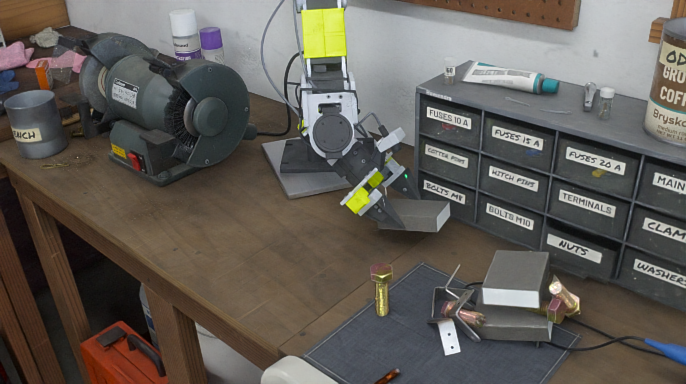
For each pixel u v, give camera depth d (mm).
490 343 790
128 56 1217
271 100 1533
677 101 751
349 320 839
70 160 1296
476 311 803
